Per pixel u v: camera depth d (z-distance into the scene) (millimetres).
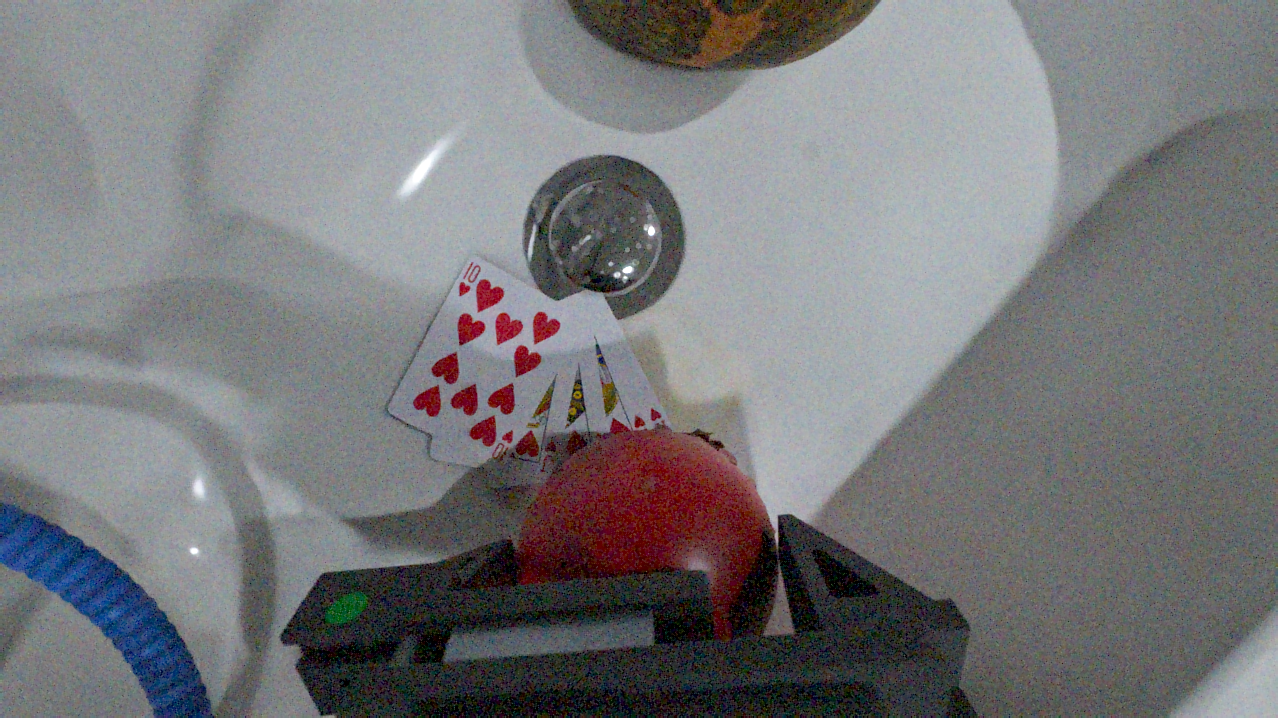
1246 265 167
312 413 214
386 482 221
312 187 184
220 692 191
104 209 140
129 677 178
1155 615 137
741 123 209
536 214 208
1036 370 197
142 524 198
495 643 106
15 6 104
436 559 226
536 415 217
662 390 220
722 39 158
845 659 92
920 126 213
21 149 119
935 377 217
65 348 157
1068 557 158
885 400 222
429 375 213
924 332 220
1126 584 145
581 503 156
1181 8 195
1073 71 210
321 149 178
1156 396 165
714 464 169
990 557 173
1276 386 145
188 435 204
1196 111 198
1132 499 154
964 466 197
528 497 226
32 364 152
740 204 213
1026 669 150
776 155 212
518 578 167
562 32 198
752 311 220
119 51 121
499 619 110
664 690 94
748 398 224
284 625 213
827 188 214
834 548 150
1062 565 158
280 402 211
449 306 209
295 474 218
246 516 215
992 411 200
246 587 213
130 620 134
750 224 215
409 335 213
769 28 151
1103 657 139
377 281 207
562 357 214
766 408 224
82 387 169
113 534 191
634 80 204
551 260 211
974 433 200
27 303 141
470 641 107
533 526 165
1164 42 200
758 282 218
